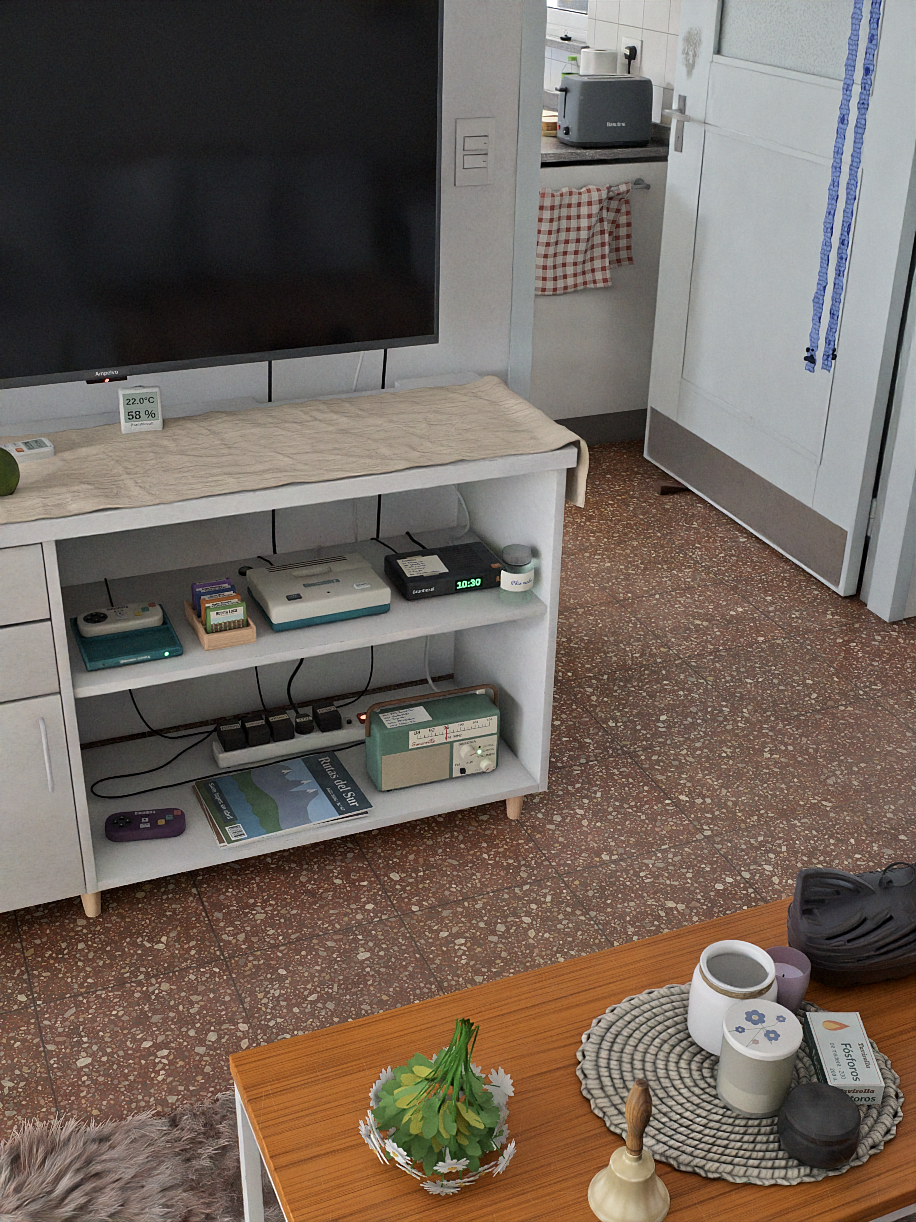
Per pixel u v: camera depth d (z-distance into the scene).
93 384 2.404
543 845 2.590
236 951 2.319
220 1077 2.073
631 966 1.722
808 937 1.645
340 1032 1.615
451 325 2.615
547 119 4.217
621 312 4.255
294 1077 1.552
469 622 2.399
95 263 2.116
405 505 2.745
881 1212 1.424
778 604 3.473
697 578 3.594
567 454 2.302
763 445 3.709
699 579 3.589
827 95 3.232
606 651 3.245
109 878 2.341
